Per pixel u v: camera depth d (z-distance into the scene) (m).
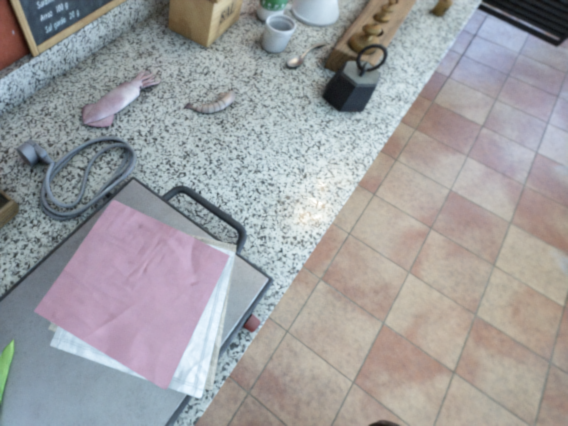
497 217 1.593
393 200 1.618
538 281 1.447
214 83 0.606
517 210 1.615
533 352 1.309
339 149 0.544
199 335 0.365
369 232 1.531
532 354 1.304
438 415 1.196
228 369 0.384
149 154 0.526
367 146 0.549
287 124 0.565
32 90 0.572
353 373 1.250
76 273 0.393
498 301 1.399
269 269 0.443
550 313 1.383
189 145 0.537
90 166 0.506
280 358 1.266
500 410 1.209
